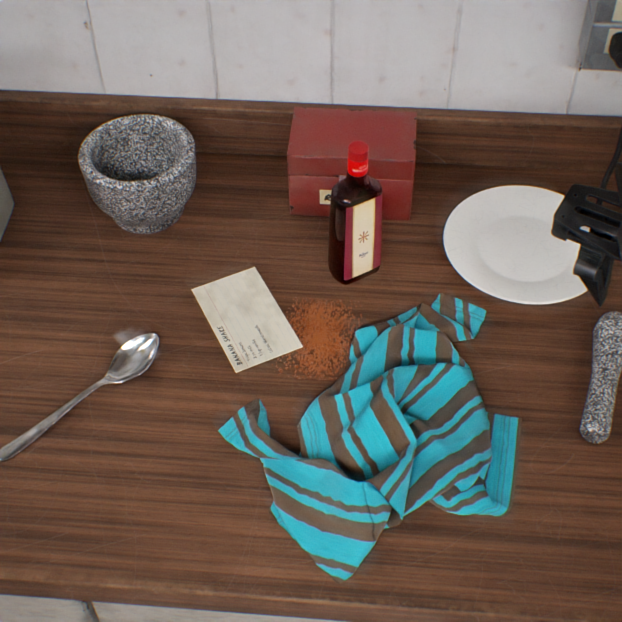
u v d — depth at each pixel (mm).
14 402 969
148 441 937
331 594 834
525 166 1186
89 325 1033
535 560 852
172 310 1046
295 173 1089
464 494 879
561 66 1102
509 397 966
